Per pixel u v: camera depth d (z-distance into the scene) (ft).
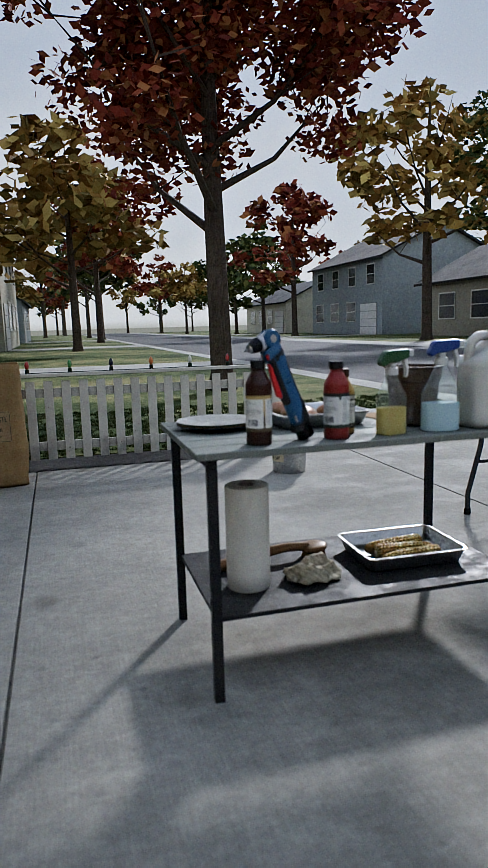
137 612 6.989
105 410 14.866
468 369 5.637
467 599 7.091
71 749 4.737
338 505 10.869
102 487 12.541
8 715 5.185
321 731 4.868
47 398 14.483
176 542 6.639
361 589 5.685
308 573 5.809
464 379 5.696
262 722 4.997
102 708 5.239
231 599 5.551
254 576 5.638
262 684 5.525
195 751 4.678
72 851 3.811
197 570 6.231
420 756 4.559
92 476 13.501
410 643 6.158
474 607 6.889
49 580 7.950
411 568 6.136
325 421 5.330
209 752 4.663
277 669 5.759
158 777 4.418
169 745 4.753
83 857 3.766
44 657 6.081
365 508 10.652
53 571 8.243
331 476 12.933
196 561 6.470
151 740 4.816
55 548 9.109
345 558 6.442
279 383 5.155
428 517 7.404
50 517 10.625
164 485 12.567
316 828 3.935
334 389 5.233
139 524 10.116
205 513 10.614
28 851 3.820
